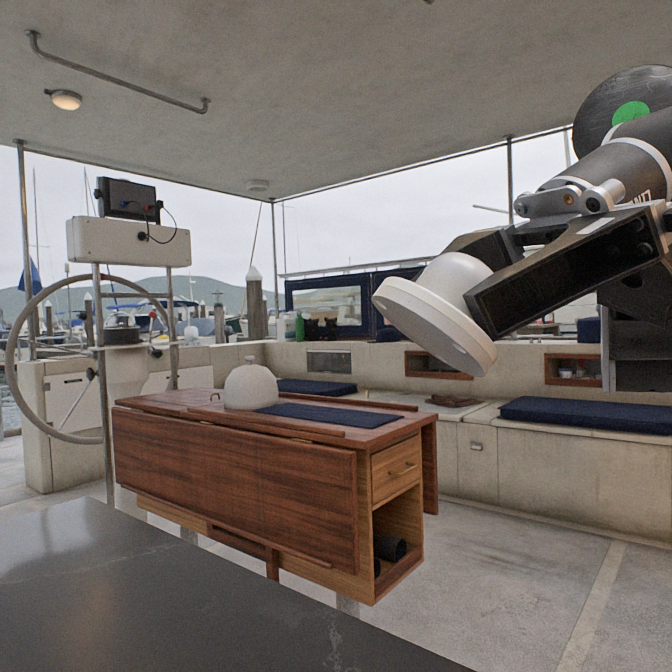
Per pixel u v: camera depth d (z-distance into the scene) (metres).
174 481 1.427
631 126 0.302
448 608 1.603
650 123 0.288
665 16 1.849
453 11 1.787
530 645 1.405
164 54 2.003
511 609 1.582
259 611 0.310
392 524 1.312
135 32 1.839
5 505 2.681
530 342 2.880
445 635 1.467
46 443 2.842
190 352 3.633
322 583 1.166
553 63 2.194
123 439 1.610
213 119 2.681
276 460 1.142
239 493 1.237
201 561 0.377
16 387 1.804
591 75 2.318
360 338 3.970
